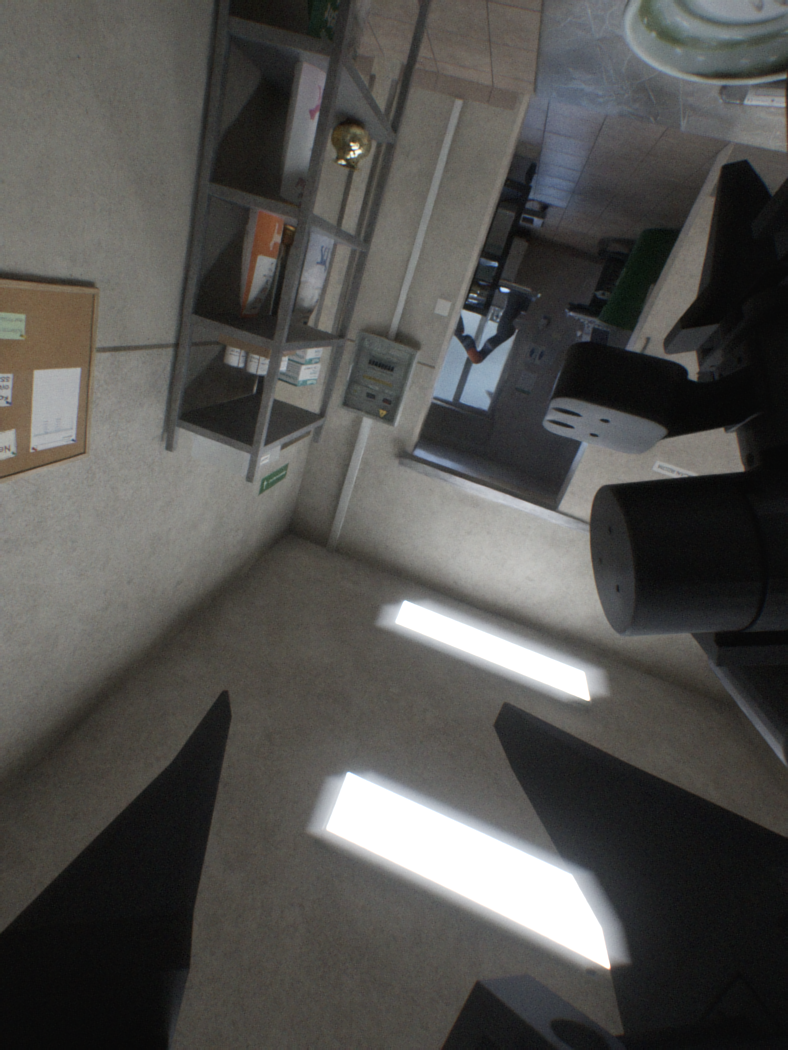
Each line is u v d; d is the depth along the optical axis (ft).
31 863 5.180
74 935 0.202
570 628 11.691
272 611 9.895
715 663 0.656
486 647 10.396
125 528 6.069
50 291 3.917
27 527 4.602
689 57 0.896
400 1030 4.821
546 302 22.194
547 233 19.630
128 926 0.209
